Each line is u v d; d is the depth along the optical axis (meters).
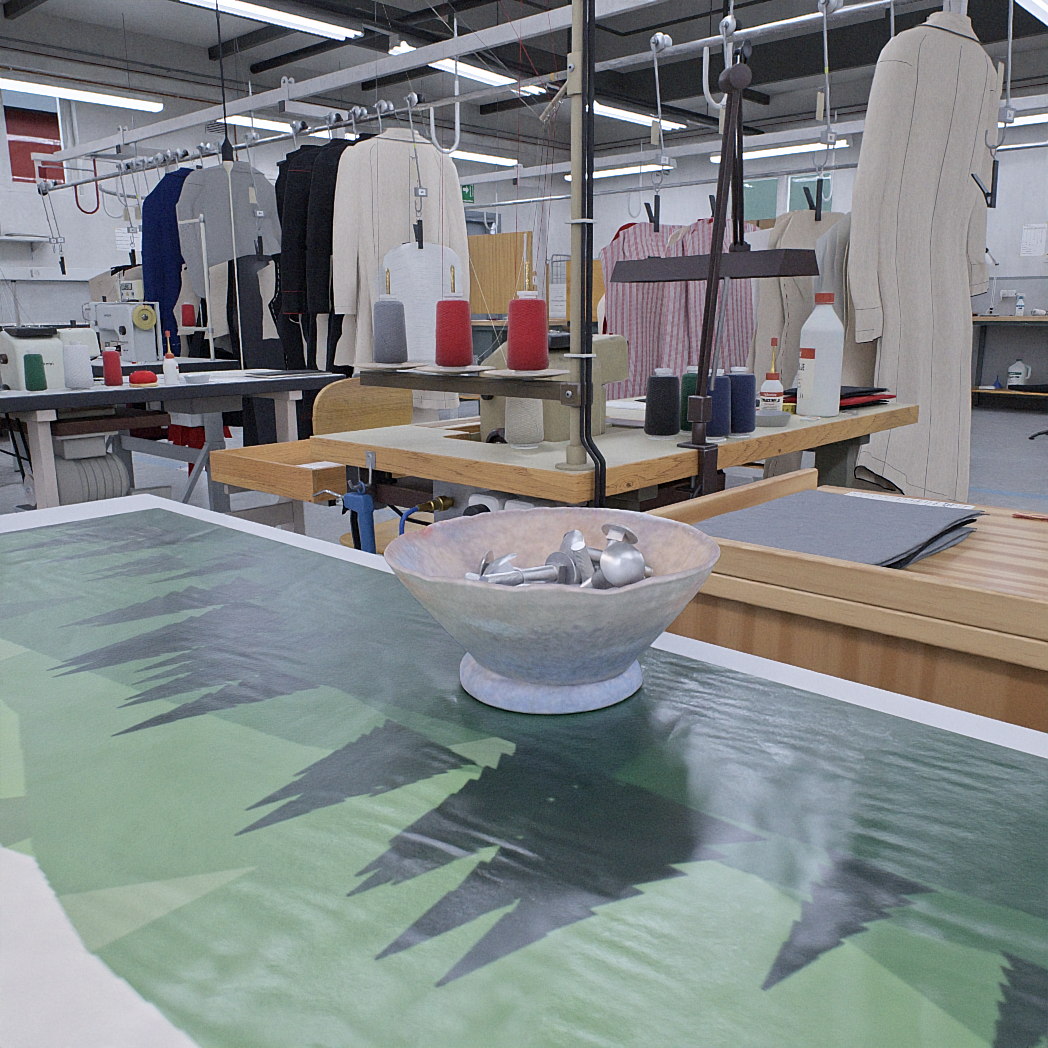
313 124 8.587
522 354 1.294
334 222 3.600
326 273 3.779
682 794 0.444
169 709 0.543
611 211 12.443
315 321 3.969
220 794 0.447
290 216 3.820
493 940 0.342
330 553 0.893
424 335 3.801
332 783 0.456
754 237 2.577
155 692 0.567
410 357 3.777
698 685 0.572
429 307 3.799
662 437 1.558
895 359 2.402
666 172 11.775
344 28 6.533
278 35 7.915
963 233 2.487
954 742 0.495
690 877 0.379
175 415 4.284
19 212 7.689
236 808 0.434
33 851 0.400
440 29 8.809
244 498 5.131
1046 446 6.840
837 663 0.795
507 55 9.471
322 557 0.875
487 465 1.349
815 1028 0.299
